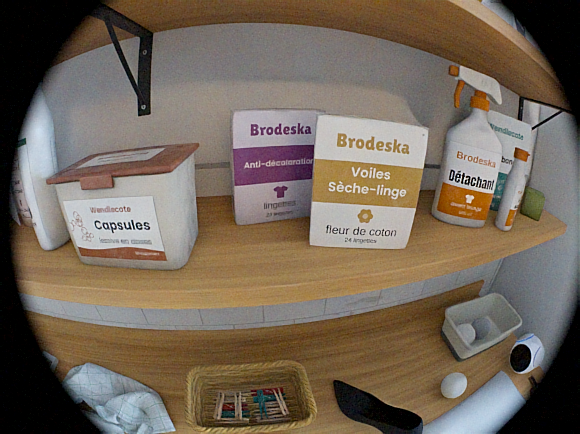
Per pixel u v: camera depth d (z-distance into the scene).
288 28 0.348
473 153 0.325
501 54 0.244
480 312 0.660
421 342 0.619
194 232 0.296
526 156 0.310
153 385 0.449
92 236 0.217
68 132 0.320
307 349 0.615
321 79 0.399
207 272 0.258
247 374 0.532
